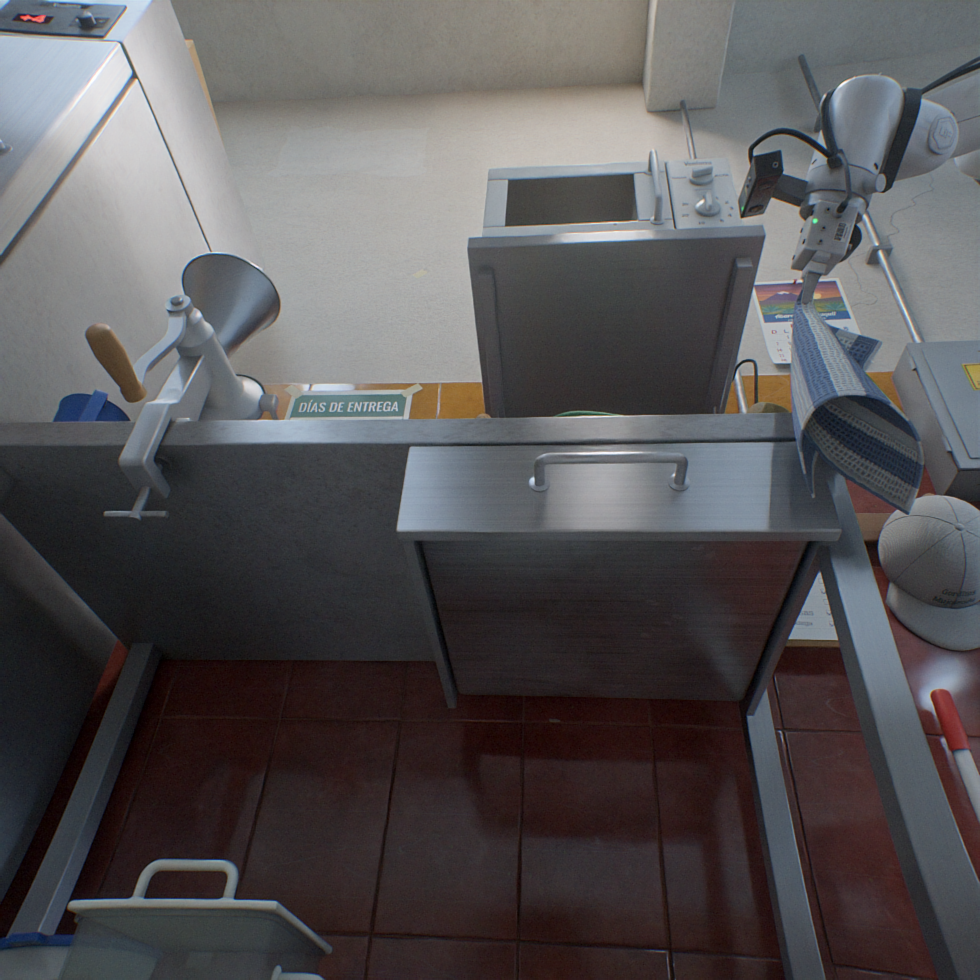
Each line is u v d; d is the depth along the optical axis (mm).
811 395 769
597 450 880
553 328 1444
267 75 2717
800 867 1044
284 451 932
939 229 2017
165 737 1298
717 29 2334
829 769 1187
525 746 1241
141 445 910
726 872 1109
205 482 987
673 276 1346
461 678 1130
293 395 1799
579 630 1003
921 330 1790
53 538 1103
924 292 1871
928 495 1386
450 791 1206
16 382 1141
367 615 1228
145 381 919
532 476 863
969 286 1870
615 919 1082
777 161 889
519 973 1051
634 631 996
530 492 849
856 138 899
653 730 1242
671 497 830
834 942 1051
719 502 821
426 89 2718
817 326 883
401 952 1077
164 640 1327
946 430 1463
